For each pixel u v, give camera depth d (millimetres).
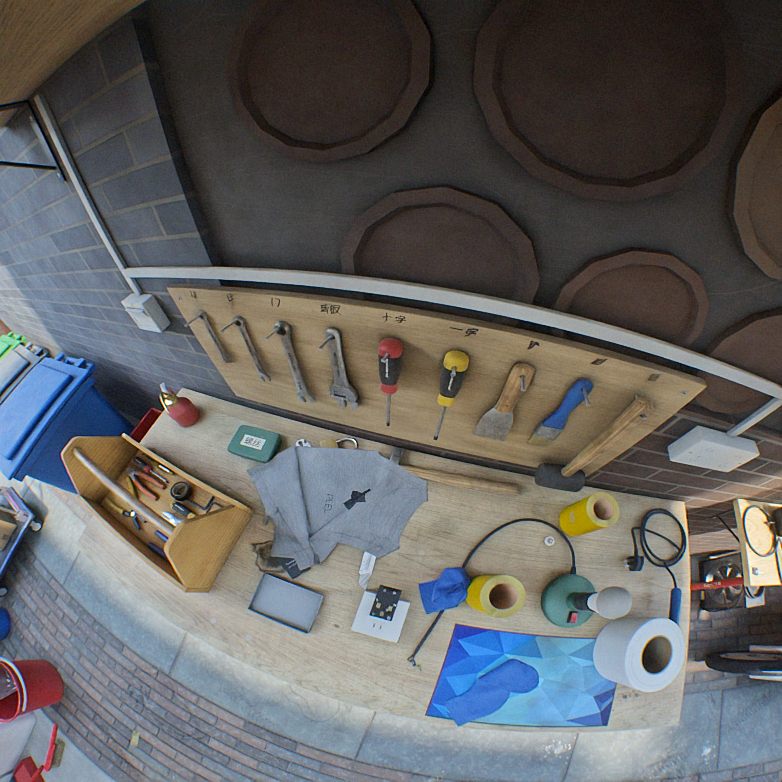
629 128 140
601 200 207
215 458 673
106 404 874
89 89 148
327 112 196
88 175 261
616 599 317
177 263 396
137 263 415
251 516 582
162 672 751
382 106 185
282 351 497
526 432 496
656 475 517
